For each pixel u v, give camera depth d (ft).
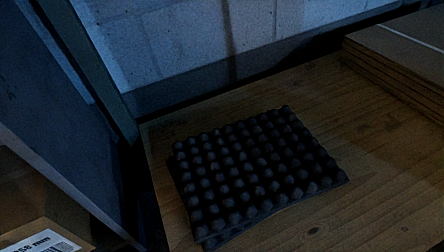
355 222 1.479
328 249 1.391
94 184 1.617
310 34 2.801
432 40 2.281
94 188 1.592
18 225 1.454
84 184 1.471
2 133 0.990
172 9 1.983
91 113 2.168
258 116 1.999
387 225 1.446
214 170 1.687
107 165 2.035
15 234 1.466
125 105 2.050
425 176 1.638
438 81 1.867
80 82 2.050
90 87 2.114
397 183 1.625
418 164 1.707
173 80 2.421
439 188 1.569
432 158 1.728
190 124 2.263
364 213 1.511
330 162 1.588
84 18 1.765
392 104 2.150
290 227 1.501
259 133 1.842
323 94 2.350
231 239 1.478
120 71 2.136
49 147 1.244
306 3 2.500
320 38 2.911
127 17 1.888
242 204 1.499
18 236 1.487
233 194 1.555
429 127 1.925
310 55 3.025
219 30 2.282
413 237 1.386
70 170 1.367
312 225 1.495
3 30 1.252
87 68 1.683
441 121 1.925
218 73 2.602
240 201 1.502
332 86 2.420
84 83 2.070
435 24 2.485
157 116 2.628
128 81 2.228
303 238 1.448
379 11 3.039
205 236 1.388
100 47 1.940
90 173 1.624
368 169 1.723
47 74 1.572
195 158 1.733
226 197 1.490
